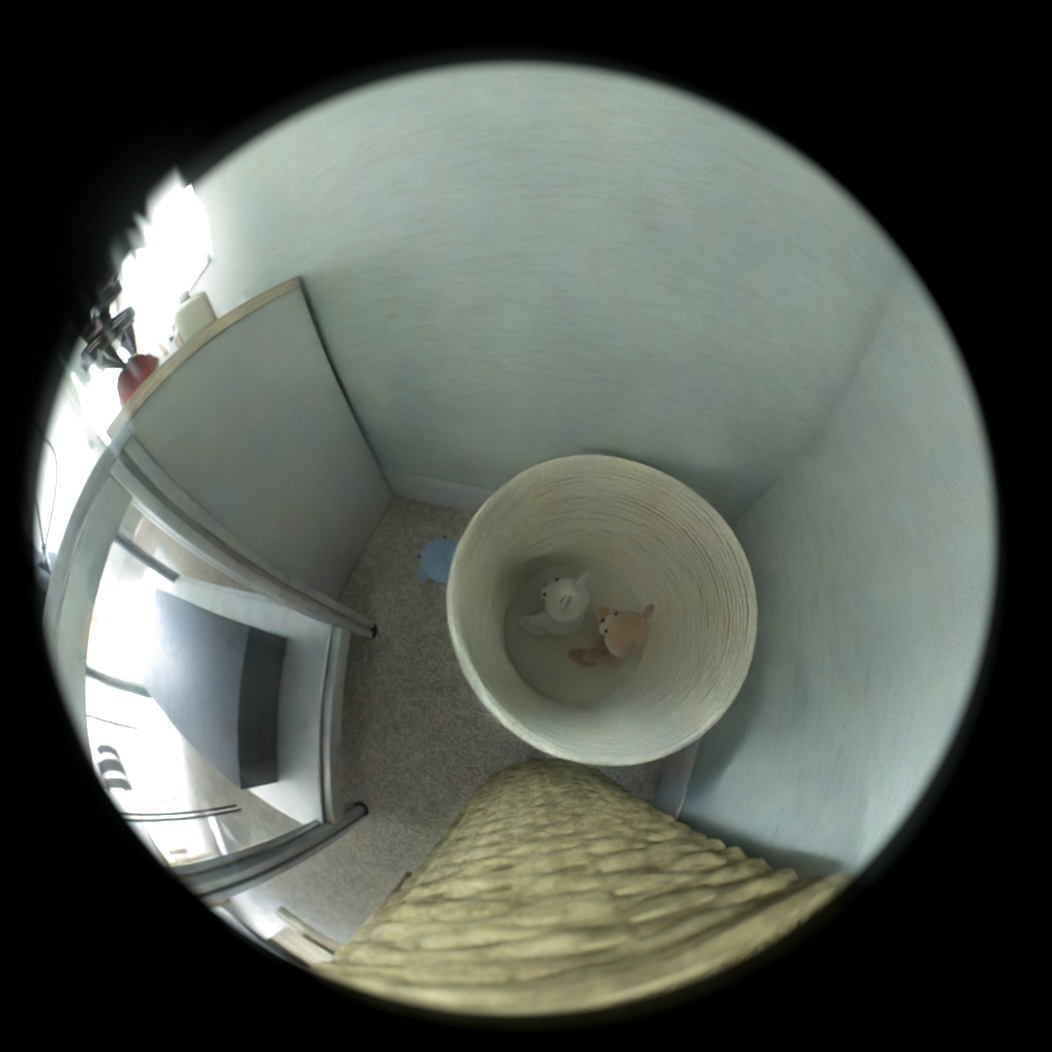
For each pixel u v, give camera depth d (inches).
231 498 10.31
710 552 14.10
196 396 5.95
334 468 18.88
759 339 7.09
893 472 3.44
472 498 25.52
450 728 17.64
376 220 5.92
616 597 22.60
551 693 18.80
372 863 9.62
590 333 10.65
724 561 13.03
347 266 8.29
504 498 14.38
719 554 13.42
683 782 12.01
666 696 12.69
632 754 7.87
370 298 10.42
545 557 22.41
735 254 4.34
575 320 10.27
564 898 2.07
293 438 13.98
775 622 11.00
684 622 16.11
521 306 10.25
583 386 13.48
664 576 18.52
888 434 3.38
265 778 8.25
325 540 19.77
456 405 17.03
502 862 3.85
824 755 3.70
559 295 9.31
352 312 11.25
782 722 7.35
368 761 15.54
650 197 3.74
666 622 18.37
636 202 4.19
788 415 9.25
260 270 6.69
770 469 12.65
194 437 6.74
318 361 13.37
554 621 18.86
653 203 3.95
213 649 10.39
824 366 5.75
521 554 19.76
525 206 5.52
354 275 8.91
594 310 9.53
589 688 18.87
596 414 14.83
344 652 16.26
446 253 8.03
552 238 6.80
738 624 11.04
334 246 6.88
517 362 13.24
